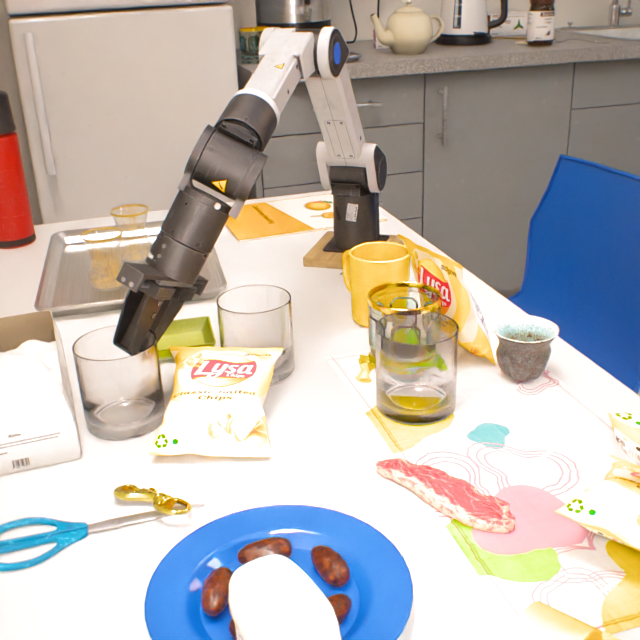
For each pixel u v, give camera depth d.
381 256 1.091
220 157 0.809
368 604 0.593
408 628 0.586
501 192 2.526
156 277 0.808
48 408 0.774
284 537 0.668
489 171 2.485
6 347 0.968
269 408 0.882
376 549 0.641
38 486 0.763
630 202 1.465
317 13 2.364
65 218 2.126
